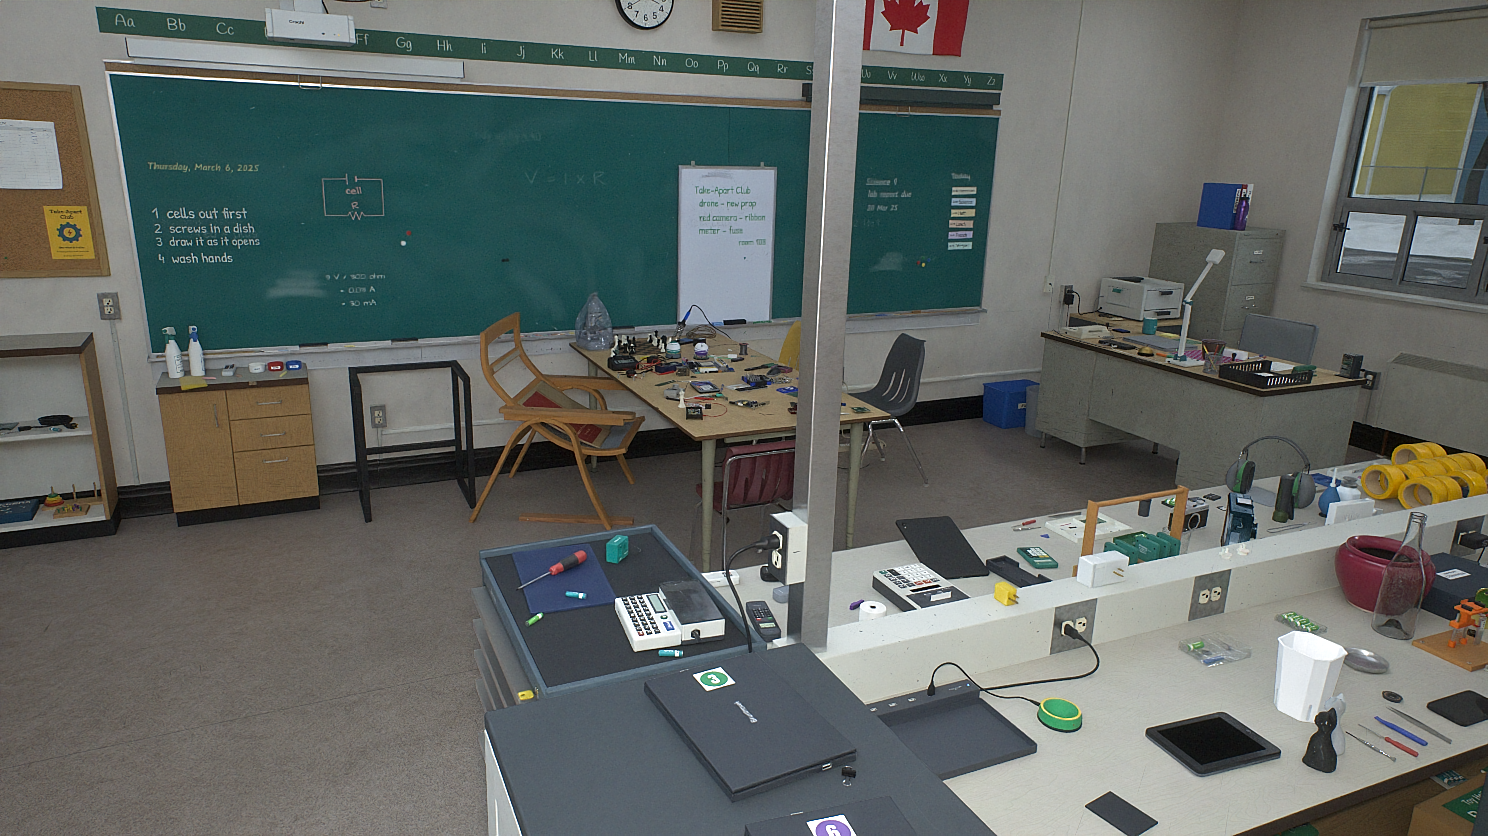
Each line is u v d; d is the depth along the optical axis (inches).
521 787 50.65
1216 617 91.61
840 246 65.22
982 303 255.07
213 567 162.92
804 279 67.08
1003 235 252.20
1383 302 239.43
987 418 259.13
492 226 195.95
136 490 181.32
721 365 189.34
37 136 161.86
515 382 206.79
